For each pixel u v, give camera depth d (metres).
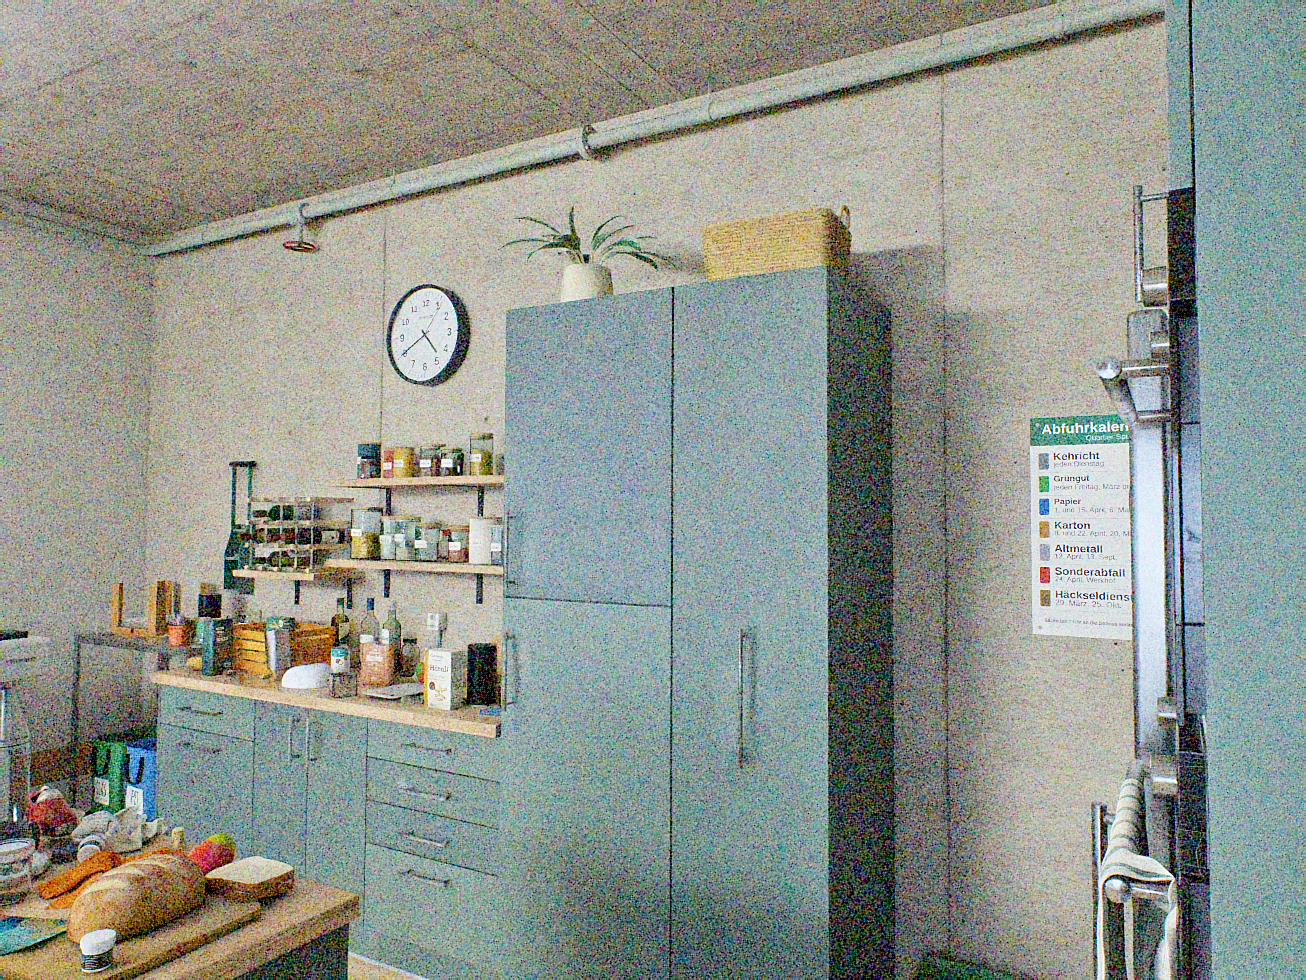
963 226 2.718
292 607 4.166
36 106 3.307
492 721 2.797
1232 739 0.739
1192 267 0.769
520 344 2.785
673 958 2.436
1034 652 2.571
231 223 4.510
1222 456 0.751
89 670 4.508
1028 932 2.550
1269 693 0.728
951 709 2.679
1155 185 2.465
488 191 3.669
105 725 4.570
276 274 4.319
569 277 2.833
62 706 4.396
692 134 3.201
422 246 3.843
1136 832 0.960
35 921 1.398
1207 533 0.754
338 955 1.496
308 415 4.164
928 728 2.710
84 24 2.754
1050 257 2.592
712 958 2.378
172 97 3.230
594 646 2.604
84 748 4.471
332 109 3.319
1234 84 0.757
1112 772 2.460
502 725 2.761
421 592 3.766
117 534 4.639
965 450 2.689
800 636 2.292
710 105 3.045
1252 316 0.744
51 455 4.372
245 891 1.436
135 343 4.736
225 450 4.461
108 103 3.280
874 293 2.847
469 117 3.380
